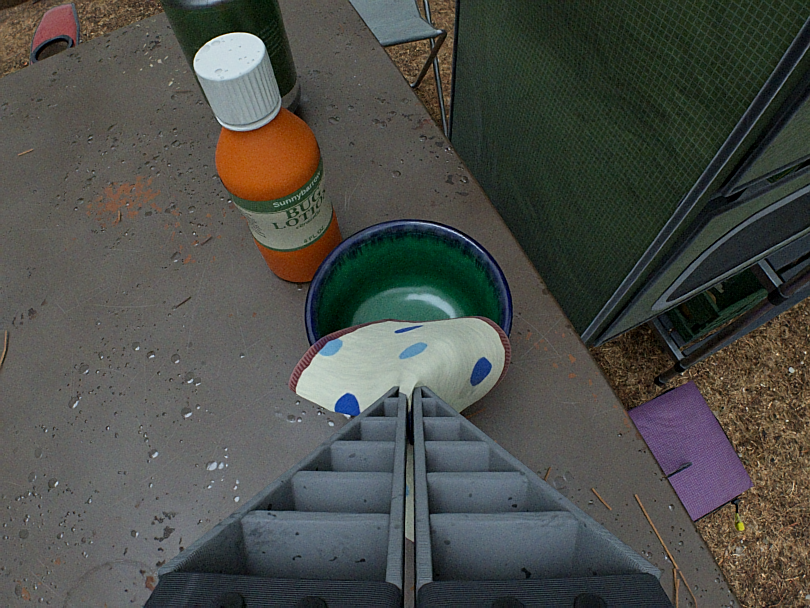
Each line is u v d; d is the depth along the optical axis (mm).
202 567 74
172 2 244
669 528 229
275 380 267
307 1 411
